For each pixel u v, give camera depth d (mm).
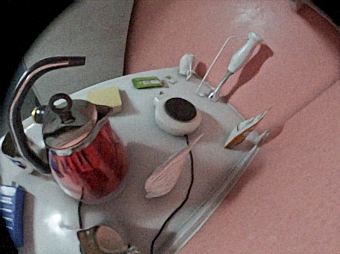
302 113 370
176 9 460
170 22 540
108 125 188
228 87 611
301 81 367
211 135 506
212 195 378
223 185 384
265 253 99
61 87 638
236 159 507
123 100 414
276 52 365
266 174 259
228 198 315
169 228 310
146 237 278
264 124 593
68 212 219
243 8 309
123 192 302
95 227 227
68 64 76
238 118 641
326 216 74
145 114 427
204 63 609
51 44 329
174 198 350
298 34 260
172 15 500
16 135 75
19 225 120
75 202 238
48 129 113
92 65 722
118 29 606
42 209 185
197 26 483
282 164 233
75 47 488
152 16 563
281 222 119
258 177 281
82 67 665
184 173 394
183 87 575
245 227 165
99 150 175
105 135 184
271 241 108
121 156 239
